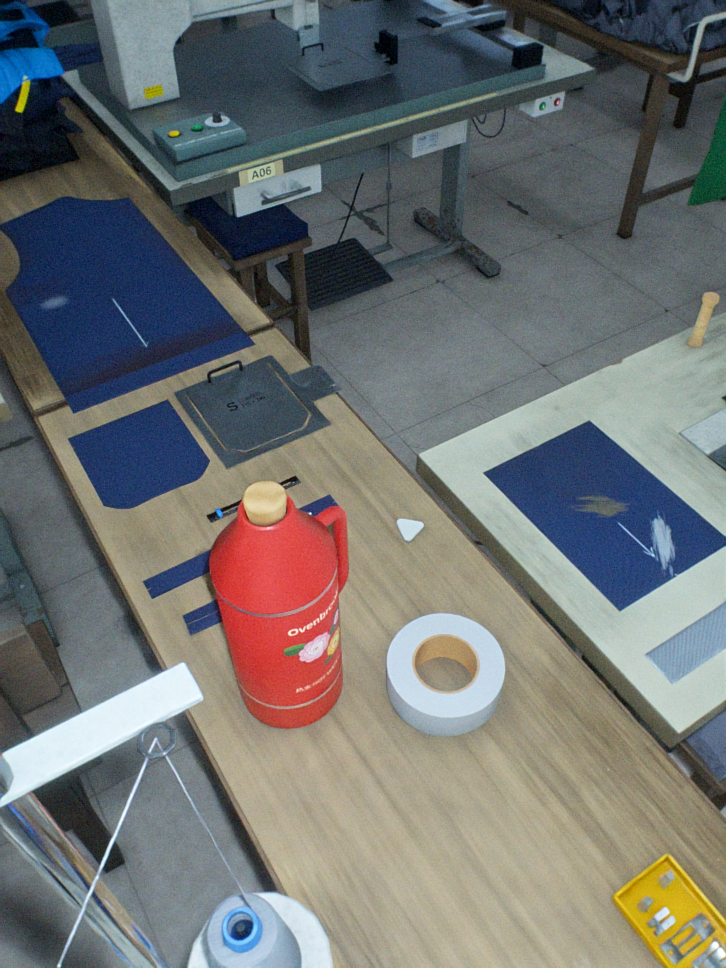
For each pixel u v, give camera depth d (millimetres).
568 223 3170
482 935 833
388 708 1004
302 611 808
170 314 1547
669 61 2584
